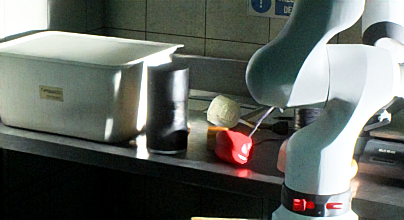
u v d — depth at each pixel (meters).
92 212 3.405
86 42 2.823
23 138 2.666
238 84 3.057
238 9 3.042
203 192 3.237
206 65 3.102
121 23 3.273
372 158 2.321
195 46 3.145
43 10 3.031
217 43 3.102
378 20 1.999
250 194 2.338
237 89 3.062
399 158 2.298
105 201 3.452
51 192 3.192
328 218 1.809
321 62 1.765
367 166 2.316
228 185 2.365
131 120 2.627
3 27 2.887
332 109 1.797
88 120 2.607
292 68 1.760
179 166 2.426
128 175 3.379
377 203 2.178
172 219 3.321
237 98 3.034
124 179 3.391
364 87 1.767
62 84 2.615
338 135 1.789
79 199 3.329
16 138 2.679
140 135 2.671
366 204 2.191
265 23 3.004
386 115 2.190
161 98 2.484
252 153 2.410
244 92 3.051
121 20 3.270
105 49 2.730
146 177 3.342
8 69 2.694
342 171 1.816
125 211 3.415
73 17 3.163
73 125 2.638
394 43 1.996
